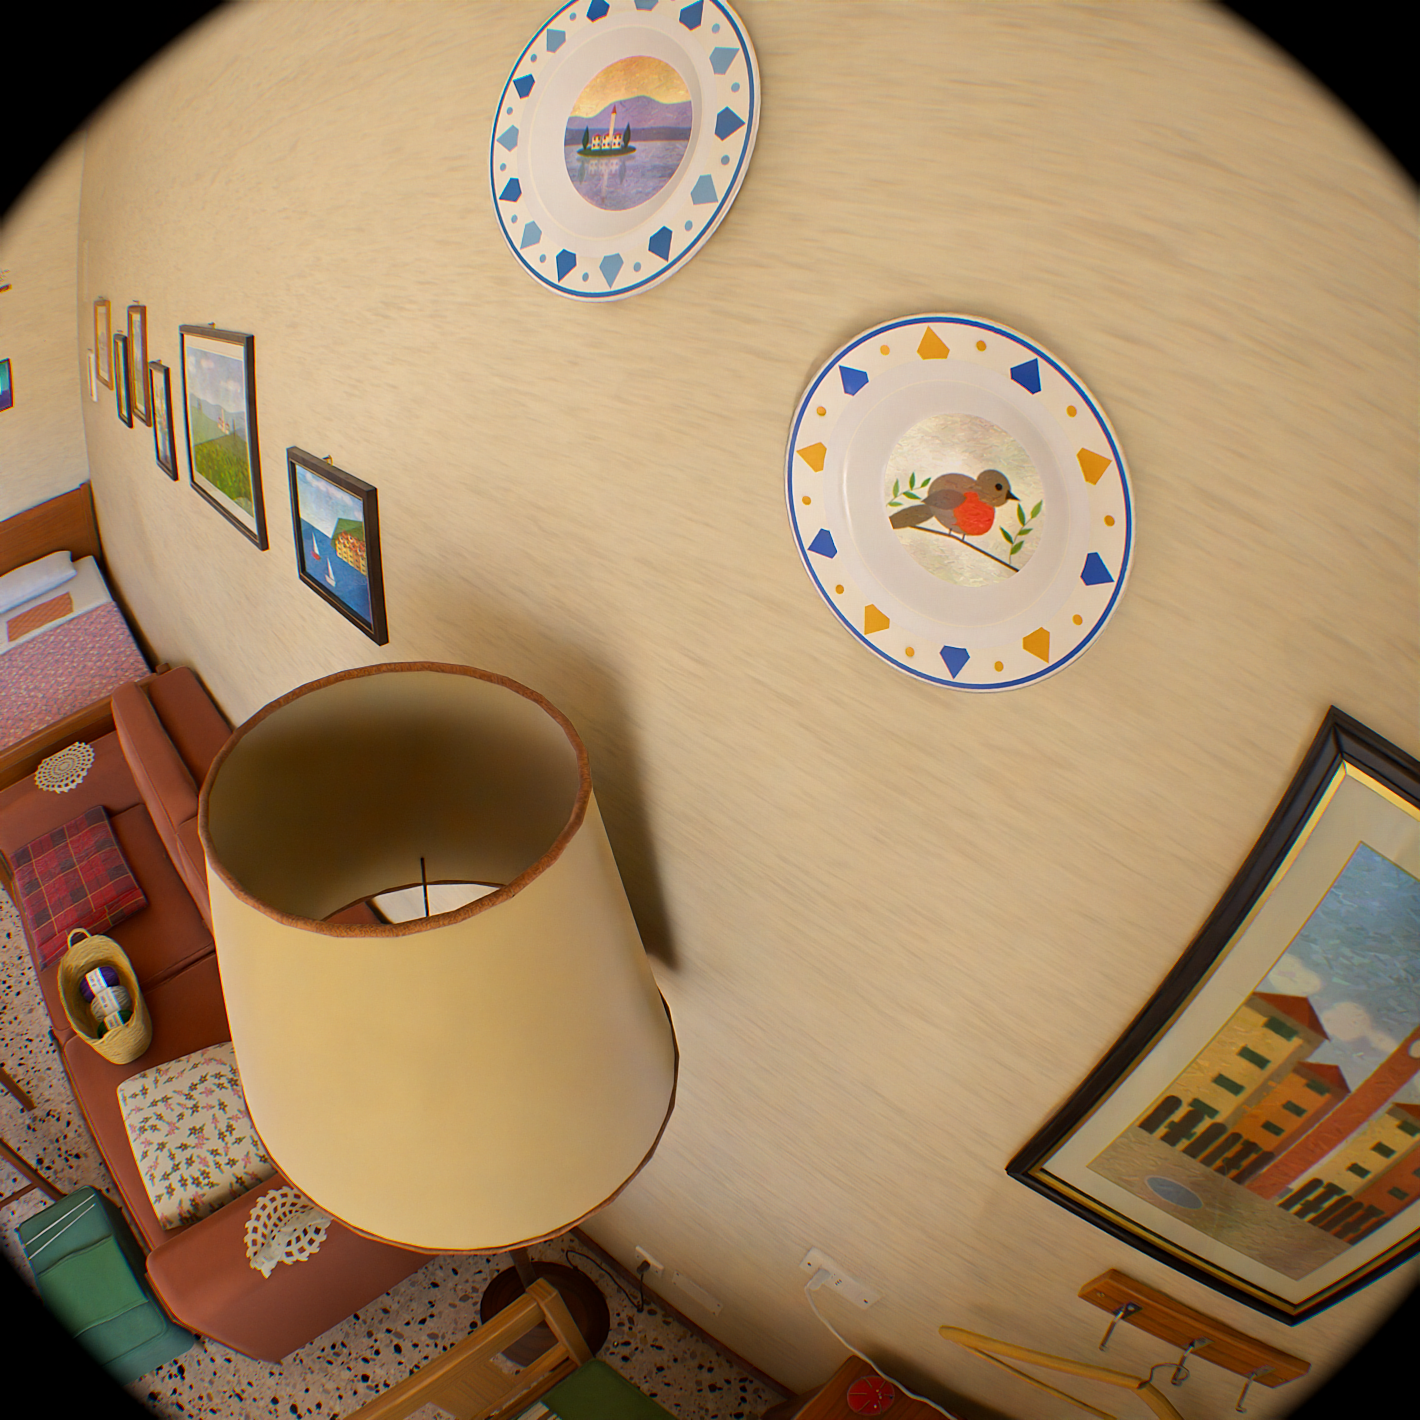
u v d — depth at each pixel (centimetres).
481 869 82.0
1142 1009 43.5
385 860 76.9
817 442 42.0
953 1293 71.6
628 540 58.2
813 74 33.1
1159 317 29.1
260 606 126.8
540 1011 46.7
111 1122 116.9
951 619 41.7
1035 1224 58.4
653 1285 145.1
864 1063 64.5
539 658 71.7
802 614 50.6
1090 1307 57.8
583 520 60.6
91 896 159.1
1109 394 32.6
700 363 47.5
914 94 30.5
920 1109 62.2
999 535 39.2
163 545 182.1
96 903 157.9
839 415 40.5
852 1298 85.6
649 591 58.9
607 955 52.6
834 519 43.6
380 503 81.5
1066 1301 59.7
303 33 59.2
